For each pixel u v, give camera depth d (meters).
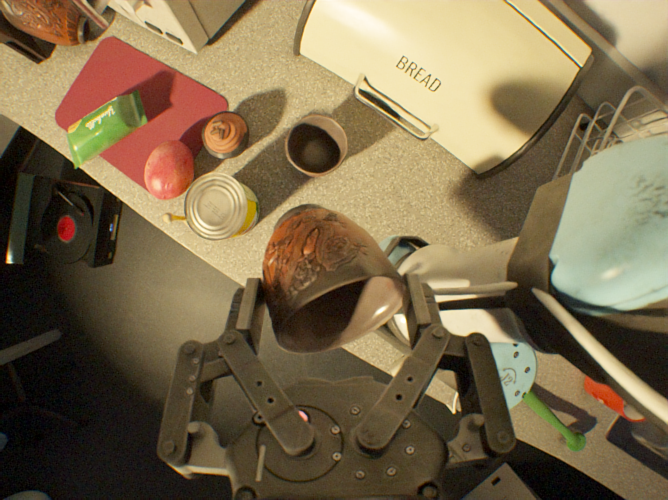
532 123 0.361
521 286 0.125
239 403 1.416
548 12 0.312
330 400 0.126
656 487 0.587
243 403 1.418
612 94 0.447
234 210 0.371
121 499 1.408
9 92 0.418
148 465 1.405
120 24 0.424
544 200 0.138
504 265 0.169
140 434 1.389
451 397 0.518
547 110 0.346
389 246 0.311
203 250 0.468
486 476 1.574
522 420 0.538
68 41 0.393
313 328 0.210
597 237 0.092
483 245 0.502
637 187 0.086
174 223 0.461
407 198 0.486
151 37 0.432
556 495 1.644
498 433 0.108
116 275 1.327
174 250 1.344
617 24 0.378
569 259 0.101
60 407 1.343
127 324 1.347
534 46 0.320
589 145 0.508
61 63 0.421
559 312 0.100
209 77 0.448
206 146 0.424
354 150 0.475
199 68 0.445
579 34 0.399
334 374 1.440
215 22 0.404
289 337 0.192
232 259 0.472
